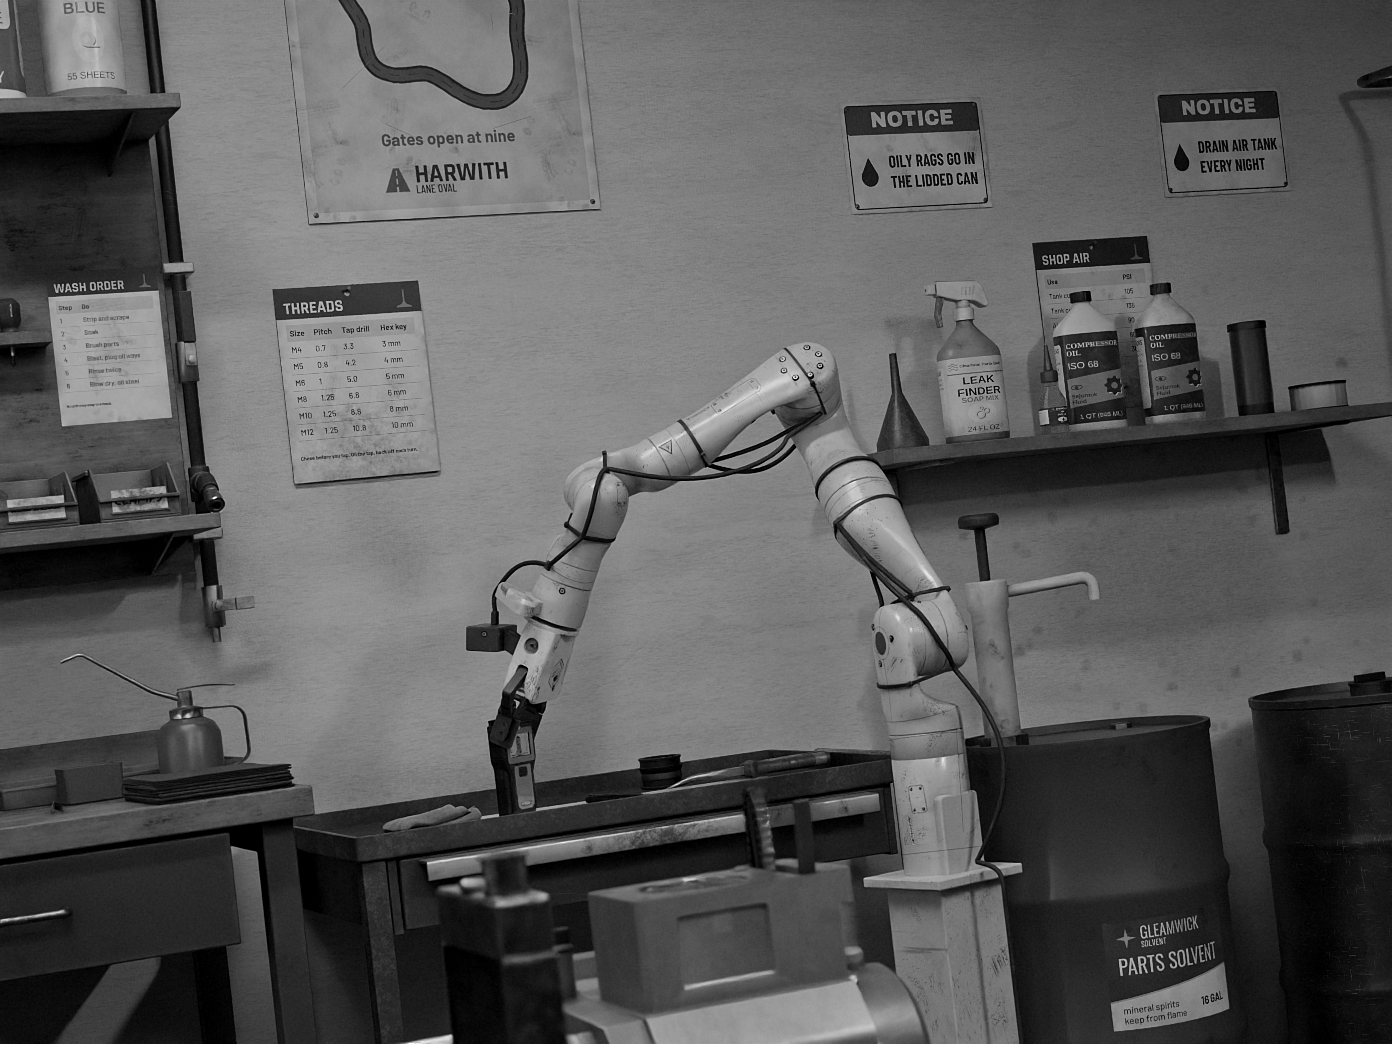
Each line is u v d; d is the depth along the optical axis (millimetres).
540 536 3843
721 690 3939
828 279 4054
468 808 3735
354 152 3768
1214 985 3664
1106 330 4105
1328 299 4417
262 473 3688
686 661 3920
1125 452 4242
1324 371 4404
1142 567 4240
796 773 3419
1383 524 4431
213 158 3690
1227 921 3723
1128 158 4281
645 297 3933
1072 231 4230
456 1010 1593
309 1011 3118
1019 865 3168
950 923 3120
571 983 1890
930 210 4130
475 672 3790
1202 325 4315
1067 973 3632
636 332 3923
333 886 3462
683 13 3988
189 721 3300
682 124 3975
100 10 3432
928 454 3853
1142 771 3629
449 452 3797
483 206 3838
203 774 3074
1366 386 4436
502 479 3826
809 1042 1807
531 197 3869
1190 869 3655
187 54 3686
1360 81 4381
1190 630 4268
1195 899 3656
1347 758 3882
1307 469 4378
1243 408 4162
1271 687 4321
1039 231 4206
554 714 3833
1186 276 4310
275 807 3088
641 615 3896
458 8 3844
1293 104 4415
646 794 3498
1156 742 3641
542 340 3864
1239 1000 3738
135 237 3592
